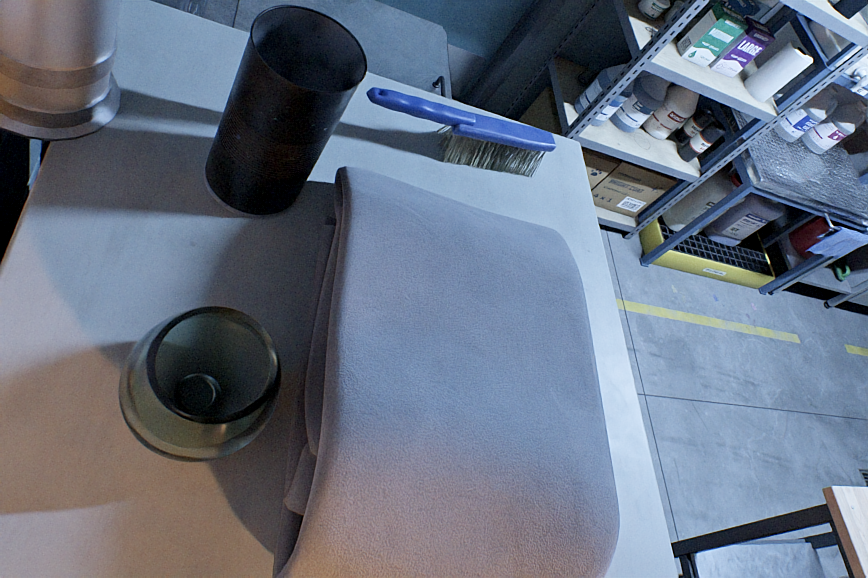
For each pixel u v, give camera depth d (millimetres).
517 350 631
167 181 632
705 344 3001
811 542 2218
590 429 605
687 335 2971
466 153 849
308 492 492
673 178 2882
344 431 476
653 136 2758
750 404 2927
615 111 2638
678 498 2419
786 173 2749
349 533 463
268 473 532
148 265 578
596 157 2685
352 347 532
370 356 537
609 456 600
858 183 3109
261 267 632
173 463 502
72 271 543
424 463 497
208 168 641
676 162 2746
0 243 897
